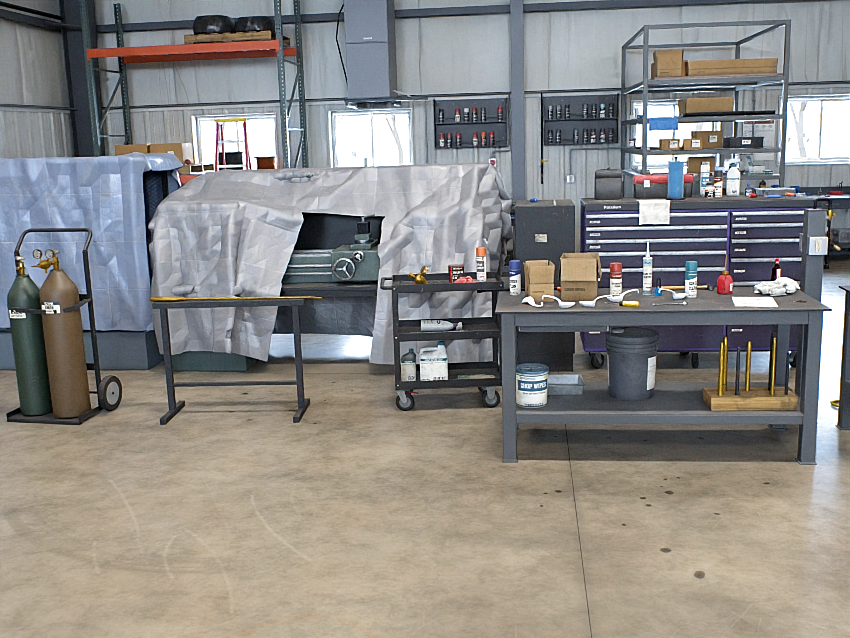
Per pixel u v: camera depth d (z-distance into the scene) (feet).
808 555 12.509
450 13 41.164
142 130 43.887
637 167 39.570
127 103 43.094
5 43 38.238
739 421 15.873
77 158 22.960
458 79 42.159
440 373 19.645
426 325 20.175
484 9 40.966
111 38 43.607
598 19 41.018
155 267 22.857
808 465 15.839
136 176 22.884
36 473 16.617
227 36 38.672
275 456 17.160
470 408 19.808
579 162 41.912
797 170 40.908
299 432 18.533
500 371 19.494
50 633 11.089
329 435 18.288
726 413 15.933
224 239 22.748
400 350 22.580
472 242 22.463
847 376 17.405
